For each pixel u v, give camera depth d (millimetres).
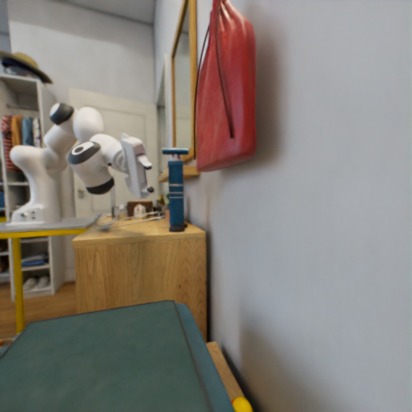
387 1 234
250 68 377
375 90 244
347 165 277
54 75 2349
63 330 403
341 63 283
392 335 236
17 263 1267
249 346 544
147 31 2597
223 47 434
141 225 973
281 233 410
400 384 232
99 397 271
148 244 739
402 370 230
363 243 261
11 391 285
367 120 253
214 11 502
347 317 284
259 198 480
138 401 265
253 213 507
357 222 267
